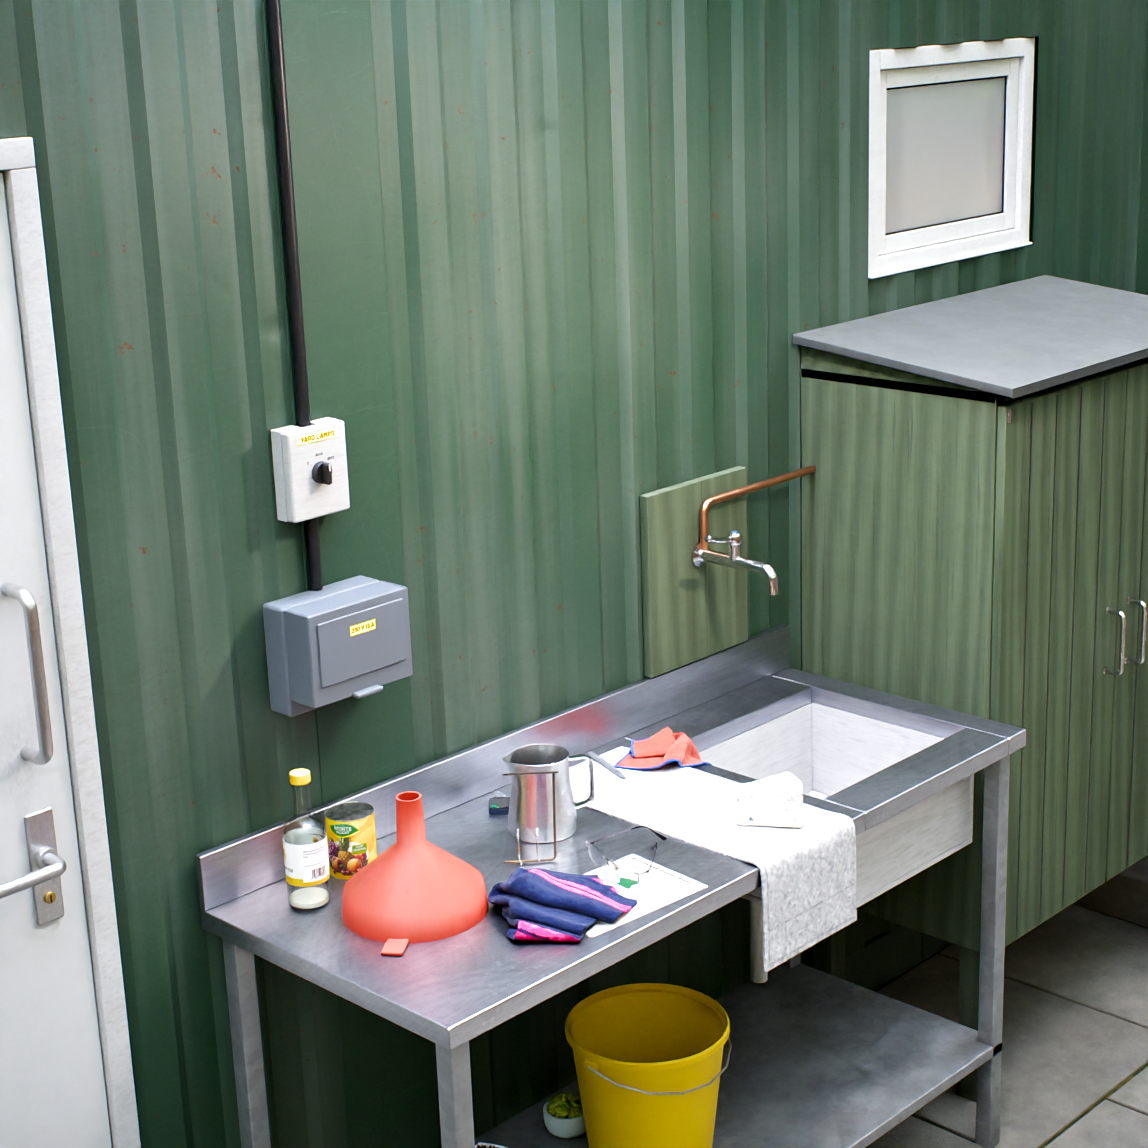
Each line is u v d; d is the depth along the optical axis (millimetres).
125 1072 3001
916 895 3993
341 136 2996
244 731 3074
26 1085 2891
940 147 4163
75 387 2743
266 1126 3147
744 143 3666
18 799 2799
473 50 3169
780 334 3857
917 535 3793
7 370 2673
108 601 2841
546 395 3424
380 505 3176
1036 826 3935
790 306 3860
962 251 4248
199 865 3019
